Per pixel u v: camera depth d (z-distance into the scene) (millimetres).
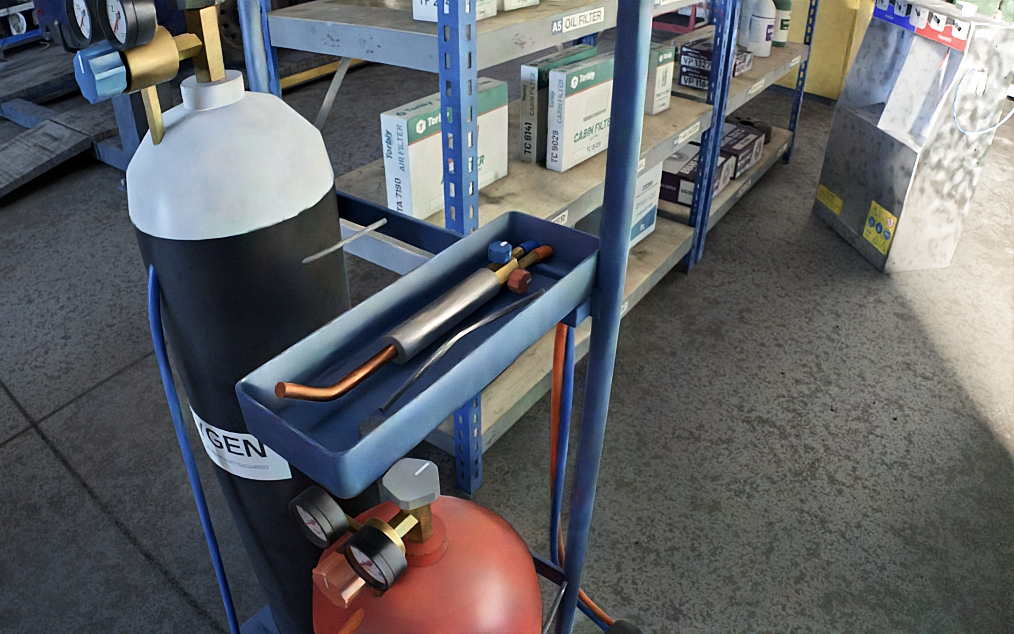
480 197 1288
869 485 1349
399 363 482
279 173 561
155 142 547
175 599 1152
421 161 1155
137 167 559
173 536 1270
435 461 1445
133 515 1308
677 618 1127
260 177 551
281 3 3545
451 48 868
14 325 1863
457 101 906
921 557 1187
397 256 1148
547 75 1338
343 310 696
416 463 630
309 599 868
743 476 1390
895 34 2041
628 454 1454
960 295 1952
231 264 571
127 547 1241
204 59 546
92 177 2778
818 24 3320
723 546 1248
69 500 1330
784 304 1912
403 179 1161
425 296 543
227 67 3584
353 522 587
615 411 1564
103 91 476
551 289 497
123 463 1425
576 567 769
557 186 1327
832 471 1388
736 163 2244
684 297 1943
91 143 2817
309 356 459
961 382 1610
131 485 1374
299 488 743
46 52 5297
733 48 1722
